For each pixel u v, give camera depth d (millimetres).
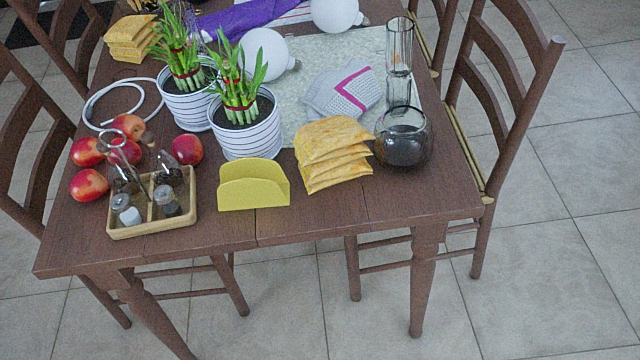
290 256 1753
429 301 1583
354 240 1335
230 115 946
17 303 1761
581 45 2309
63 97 2522
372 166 989
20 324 1706
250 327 1598
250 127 954
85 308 1715
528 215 1748
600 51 2266
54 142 1366
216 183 1009
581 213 1728
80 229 972
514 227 1723
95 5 3097
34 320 1709
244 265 1751
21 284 1812
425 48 1708
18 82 2654
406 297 1601
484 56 2342
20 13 1346
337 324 1570
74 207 1012
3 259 1896
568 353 1436
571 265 1608
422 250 1112
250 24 1342
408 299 1596
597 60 2229
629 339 1440
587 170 1844
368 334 1537
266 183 897
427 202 916
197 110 1046
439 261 1671
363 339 1529
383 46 1235
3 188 1133
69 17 1612
